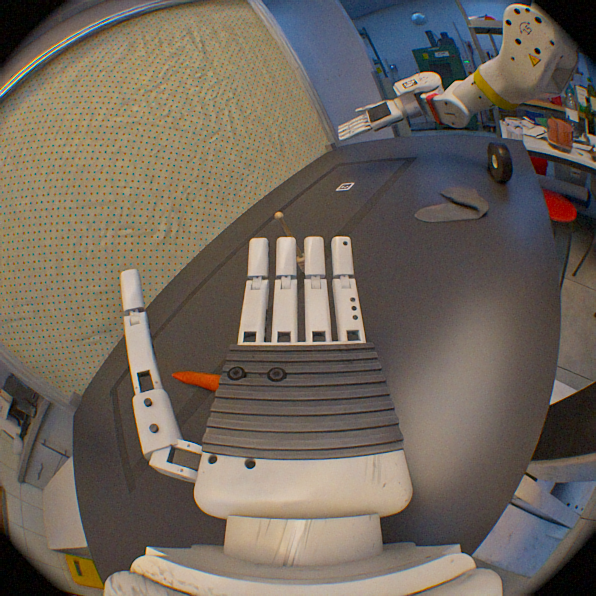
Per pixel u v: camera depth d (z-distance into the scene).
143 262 0.586
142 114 0.420
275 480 0.058
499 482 0.087
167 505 0.178
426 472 0.128
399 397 0.184
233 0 0.325
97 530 0.141
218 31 0.401
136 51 0.279
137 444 0.268
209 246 0.693
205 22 0.347
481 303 0.198
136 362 0.095
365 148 0.756
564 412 0.127
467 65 1.566
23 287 0.311
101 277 0.502
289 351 0.107
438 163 0.445
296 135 0.810
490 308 0.189
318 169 0.770
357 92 2.004
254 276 0.154
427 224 0.318
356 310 0.137
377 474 0.057
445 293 0.230
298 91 0.732
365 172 0.568
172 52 0.361
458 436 0.134
